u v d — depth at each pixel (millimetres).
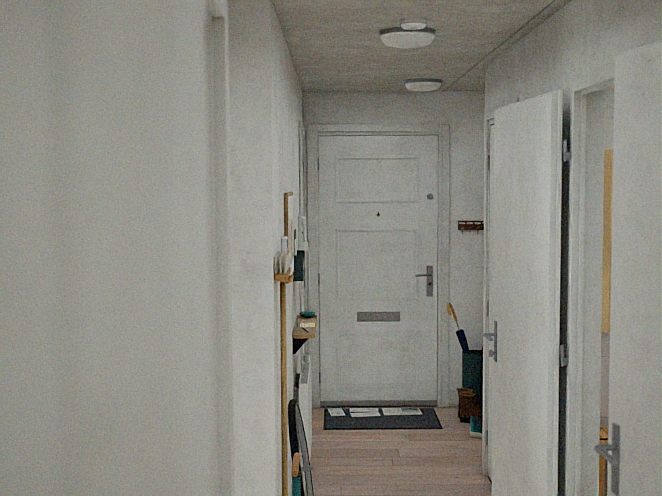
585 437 3515
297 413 4669
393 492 5179
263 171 3369
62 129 186
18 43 161
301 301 6136
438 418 6785
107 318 318
